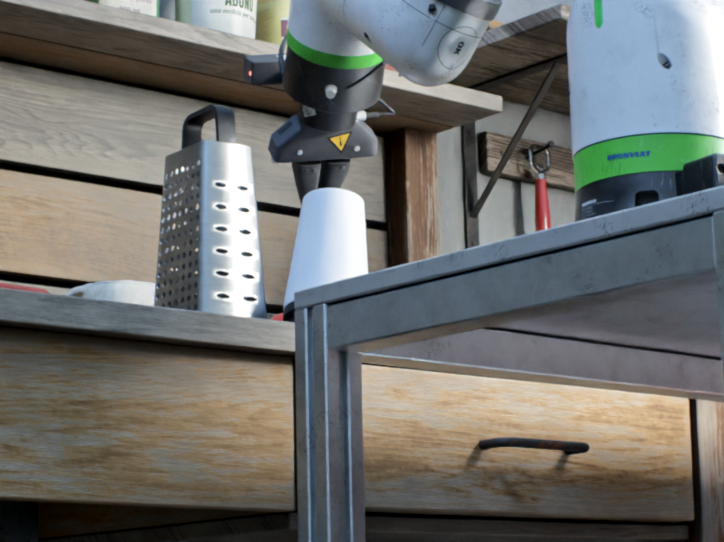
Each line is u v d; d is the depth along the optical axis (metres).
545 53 2.562
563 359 1.725
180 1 2.287
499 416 1.888
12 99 2.199
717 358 1.891
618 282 1.308
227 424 1.693
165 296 1.846
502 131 2.765
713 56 1.503
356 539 1.522
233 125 1.863
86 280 2.225
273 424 1.727
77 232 2.227
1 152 2.177
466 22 1.700
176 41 2.167
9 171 2.181
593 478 1.961
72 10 2.071
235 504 1.684
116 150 2.283
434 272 1.446
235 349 1.709
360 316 1.508
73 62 2.231
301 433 1.544
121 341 1.635
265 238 2.409
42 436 1.568
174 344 1.671
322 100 1.860
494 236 2.718
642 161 1.474
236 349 1.709
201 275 1.800
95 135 2.267
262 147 2.431
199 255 1.806
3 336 1.560
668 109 1.479
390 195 2.551
